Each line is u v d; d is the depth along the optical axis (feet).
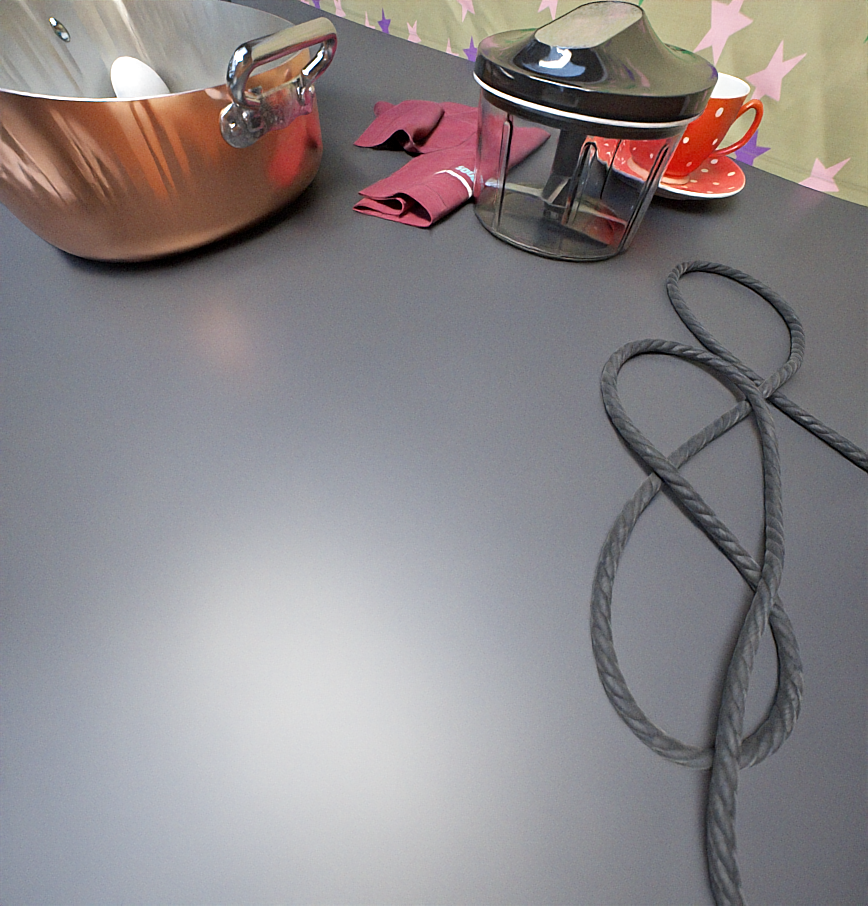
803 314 0.907
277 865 0.391
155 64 1.057
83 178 0.671
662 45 0.671
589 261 0.930
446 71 1.763
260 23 0.964
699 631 0.533
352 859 0.398
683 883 0.396
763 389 0.711
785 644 0.503
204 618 0.519
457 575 0.565
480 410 0.699
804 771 0.449
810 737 0.467
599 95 0.597
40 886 0.379
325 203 1.030
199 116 0.664
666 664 0.511
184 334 0.772
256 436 0.659
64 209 0.719
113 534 0.566
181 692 0.471
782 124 1.254
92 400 0.688
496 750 0.460
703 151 1.052
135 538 0.566
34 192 0.700
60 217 0.735
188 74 1.086
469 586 0.558
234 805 0.416
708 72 0.678
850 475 0.672
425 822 0.419
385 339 0.771
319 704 0.478
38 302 0.824
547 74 0.612
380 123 1.257
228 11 0.977
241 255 0.906
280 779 0.433
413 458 0.649
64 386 0.703
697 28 1.277
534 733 0.471
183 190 0.739
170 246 0.825
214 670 0.488
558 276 0.895
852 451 0.675
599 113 0.616
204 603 0.528
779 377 0.712
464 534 0.594
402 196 0.966
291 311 0.805
